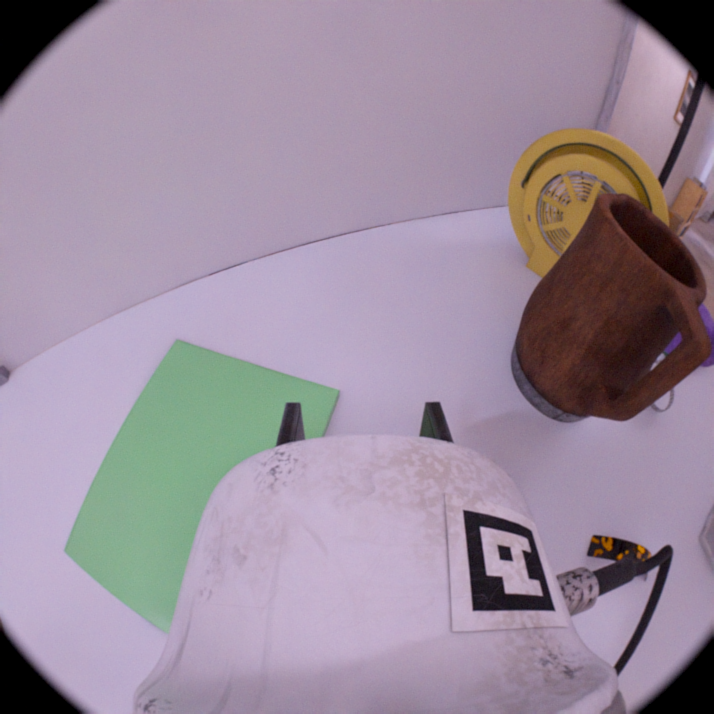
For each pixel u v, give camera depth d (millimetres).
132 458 212
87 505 183
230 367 267
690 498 206
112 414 242
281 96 228
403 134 317
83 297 270
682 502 205
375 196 376
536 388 249
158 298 327
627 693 100
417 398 271
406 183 379
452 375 286
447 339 309
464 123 331
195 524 191
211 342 294
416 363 291
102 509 184
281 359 287
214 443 227
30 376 254
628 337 164
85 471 208
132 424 229
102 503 187
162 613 149
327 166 314
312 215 358
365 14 180
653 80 666
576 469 235
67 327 280
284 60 198
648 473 228
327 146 294
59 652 104
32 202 163
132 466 208
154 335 296
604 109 363
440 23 204
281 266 361
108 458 209
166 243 290
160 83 163
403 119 300
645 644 128
